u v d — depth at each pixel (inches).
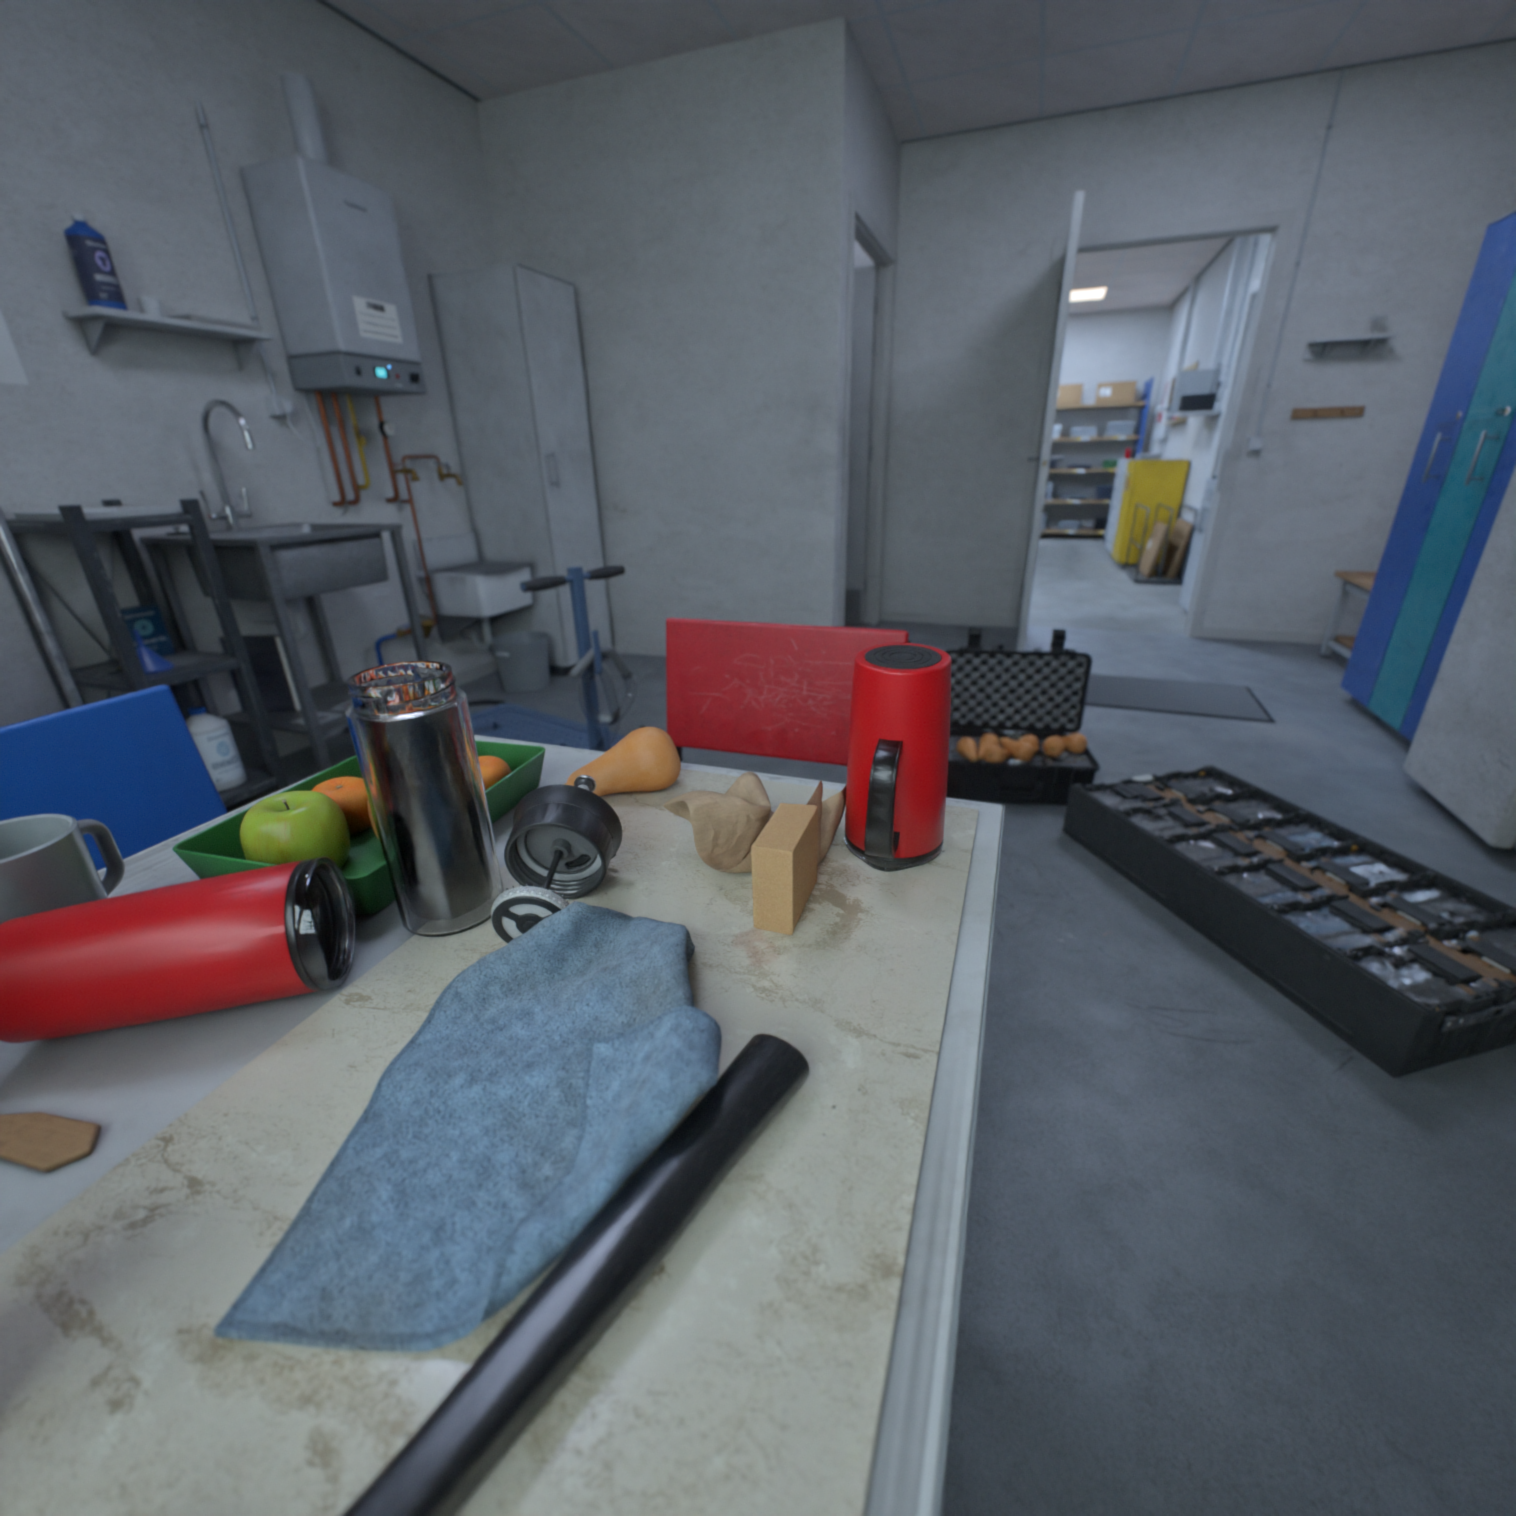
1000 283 157.54
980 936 19.66
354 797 24.98
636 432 146.01
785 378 132.03
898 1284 11.34
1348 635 159.32
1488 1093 48.80
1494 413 91.50
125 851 33.26
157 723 34.56
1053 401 129.63
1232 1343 35.46
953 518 179.32
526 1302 10.41
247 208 97.63
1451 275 132.94
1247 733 111.69
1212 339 242.59
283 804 22.67
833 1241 11.98
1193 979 59.94
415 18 107.50
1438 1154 44.68
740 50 115.47
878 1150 13.54
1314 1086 49.64
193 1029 17.00
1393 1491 30.31
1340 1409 32.93
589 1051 14.92
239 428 99.98
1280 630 163.50
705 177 124.13
